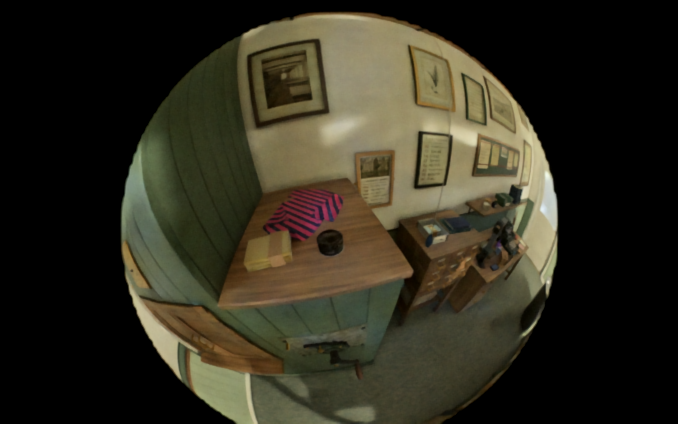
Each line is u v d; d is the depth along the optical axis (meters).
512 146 0.977
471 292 1.307
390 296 0.459
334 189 0.840
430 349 1.292
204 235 0.356
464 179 1.165
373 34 0.447
